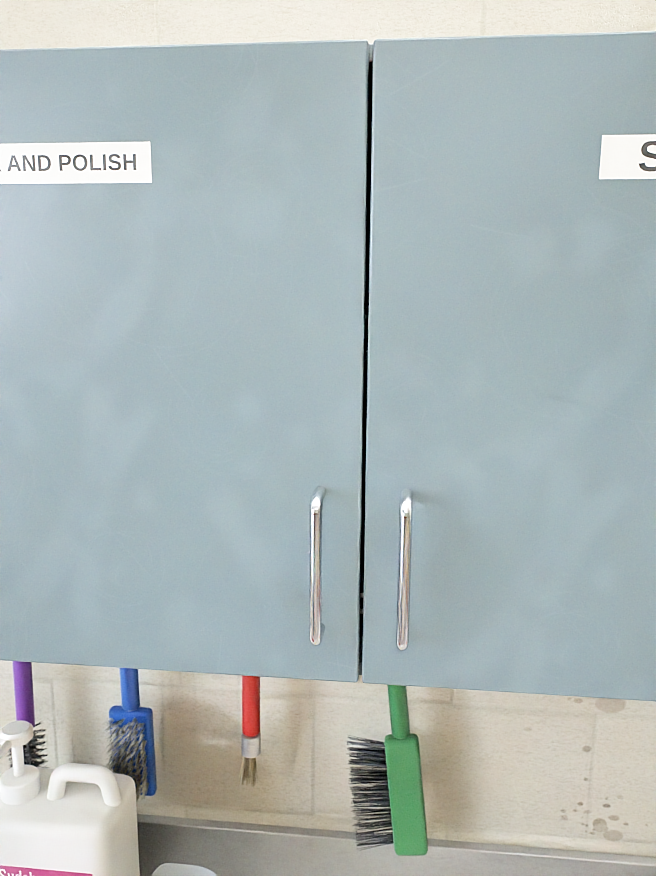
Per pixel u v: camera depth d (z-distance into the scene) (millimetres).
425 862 1127
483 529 711
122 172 683
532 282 663
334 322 689
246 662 766
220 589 753
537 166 644
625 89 625
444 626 734
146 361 715
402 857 1129
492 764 1108
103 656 782
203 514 739
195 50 656
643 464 683
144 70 664
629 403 674
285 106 657
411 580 729
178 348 709
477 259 664
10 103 682
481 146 646
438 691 1094
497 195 652
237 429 719
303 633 752
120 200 688
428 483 708
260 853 1155
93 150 682
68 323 716
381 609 738
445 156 650
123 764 1095
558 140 638
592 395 676
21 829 945
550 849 1116
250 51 651
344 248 675
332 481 718
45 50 670
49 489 752
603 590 710
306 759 1140
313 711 1125
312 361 698
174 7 952
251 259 686
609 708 1071
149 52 660
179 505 740
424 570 726
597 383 673
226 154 670
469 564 719
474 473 702
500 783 1113
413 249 668
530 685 737
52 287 711
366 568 732
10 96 681
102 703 1160
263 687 1124
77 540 760
